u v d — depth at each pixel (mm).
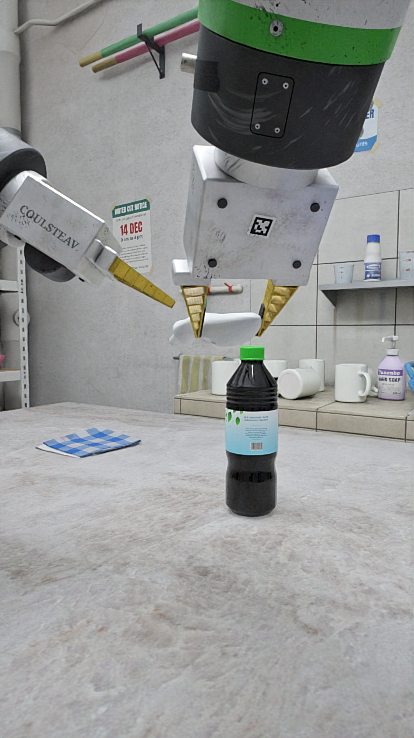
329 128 243
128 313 2041
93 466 784
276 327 1662
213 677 304
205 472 752
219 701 284
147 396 2015
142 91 1918
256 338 1708
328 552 478
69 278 438
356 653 327
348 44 213
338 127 245
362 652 328
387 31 219
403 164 1410
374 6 205
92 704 281
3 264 2249
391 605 385
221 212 296
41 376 2386
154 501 622
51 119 2218
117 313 2076
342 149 259
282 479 716
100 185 2078
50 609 379
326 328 1565
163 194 1897
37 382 2406
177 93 1827
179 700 285
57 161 2216
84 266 394
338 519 563
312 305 1586
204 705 281
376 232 1458
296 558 466
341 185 1514
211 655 325
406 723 267
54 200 378
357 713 275
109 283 2089
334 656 324
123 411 1327
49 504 611
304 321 1605
